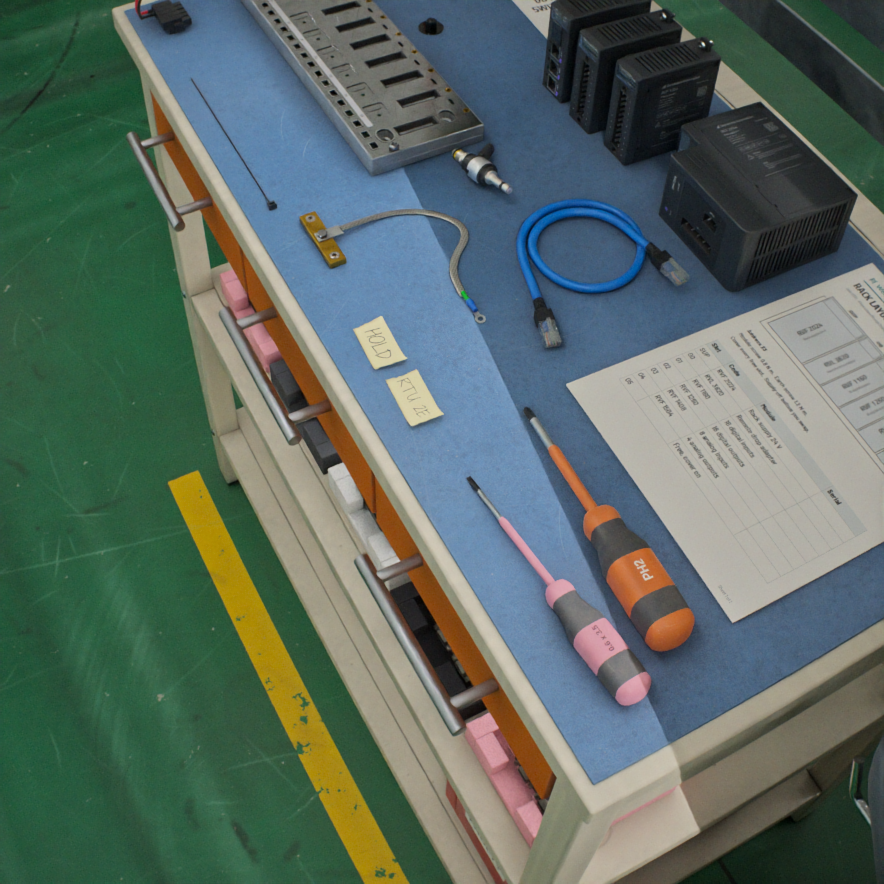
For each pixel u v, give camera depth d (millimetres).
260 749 1500
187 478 1750
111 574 1649
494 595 722
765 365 835
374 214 917
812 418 807
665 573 699
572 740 666
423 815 1323
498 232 911
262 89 1017
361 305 862
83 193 2125
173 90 1016
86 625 1599
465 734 1074
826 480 775
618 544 713
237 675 1562
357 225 904
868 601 722
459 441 791
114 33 2443
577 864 835
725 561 737
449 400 812
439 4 1104
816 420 806
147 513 1712
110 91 2314
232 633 1600
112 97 2302
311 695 1548
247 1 1084
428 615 1145
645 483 771
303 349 858
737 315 866
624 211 930
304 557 1526
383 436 792
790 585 727
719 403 813
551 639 705
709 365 833
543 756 740
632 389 818
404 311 860
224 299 1402
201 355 1496
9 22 2482
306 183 941
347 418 813
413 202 930
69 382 1856
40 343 1904
